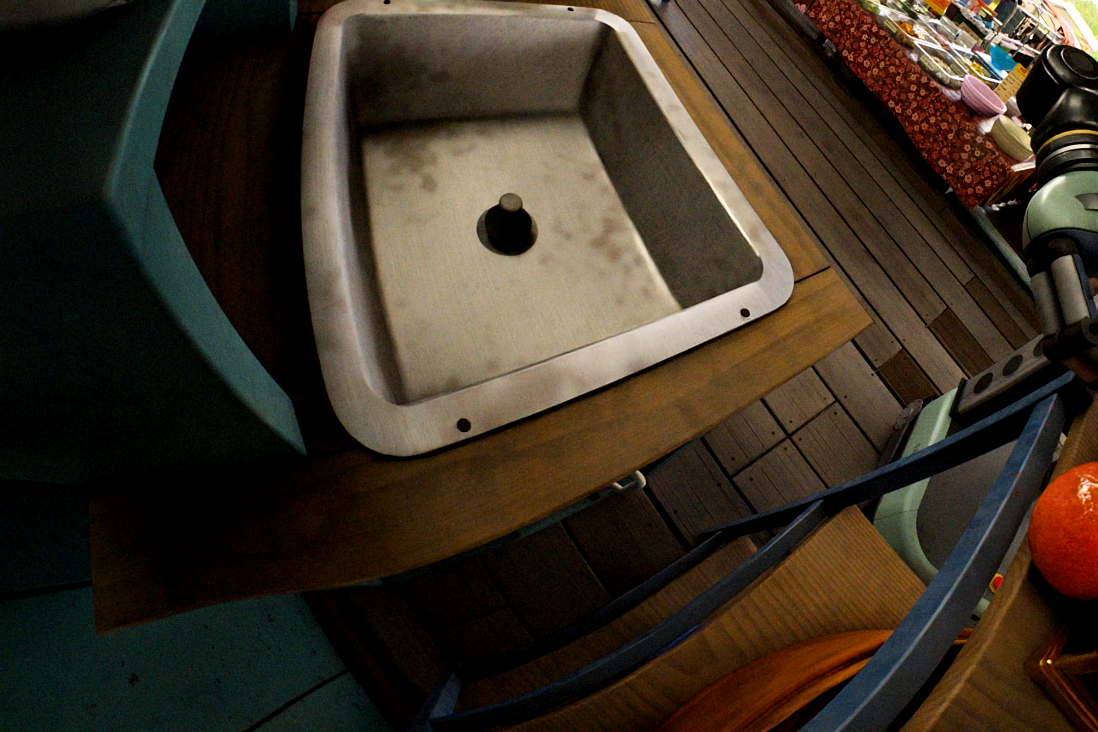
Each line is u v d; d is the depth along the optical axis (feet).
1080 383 1.058
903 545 2.397
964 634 1.092
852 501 1.593
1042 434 0.943
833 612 1.276
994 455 3.283
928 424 3.376
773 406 3.565
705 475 2.842
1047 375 2.938
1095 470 0.603
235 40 0.529
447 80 1.261
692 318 0.987
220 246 0.355
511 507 0.525
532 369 0.703
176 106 0.300
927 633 0.483
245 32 0.550
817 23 8.507
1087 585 0.470
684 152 1.377
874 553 1.544
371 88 1.053
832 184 6.381
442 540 0.411
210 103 0.418
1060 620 0.508
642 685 0.781
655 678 0.822
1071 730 0.323
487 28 1.261
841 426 3.762
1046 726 0.333
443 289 0.994
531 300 1.146
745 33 8.236
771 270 1.228
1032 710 0.361
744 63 7.409
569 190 1.481
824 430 3.646
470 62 1.289
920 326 5.305
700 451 2.958
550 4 1.485
